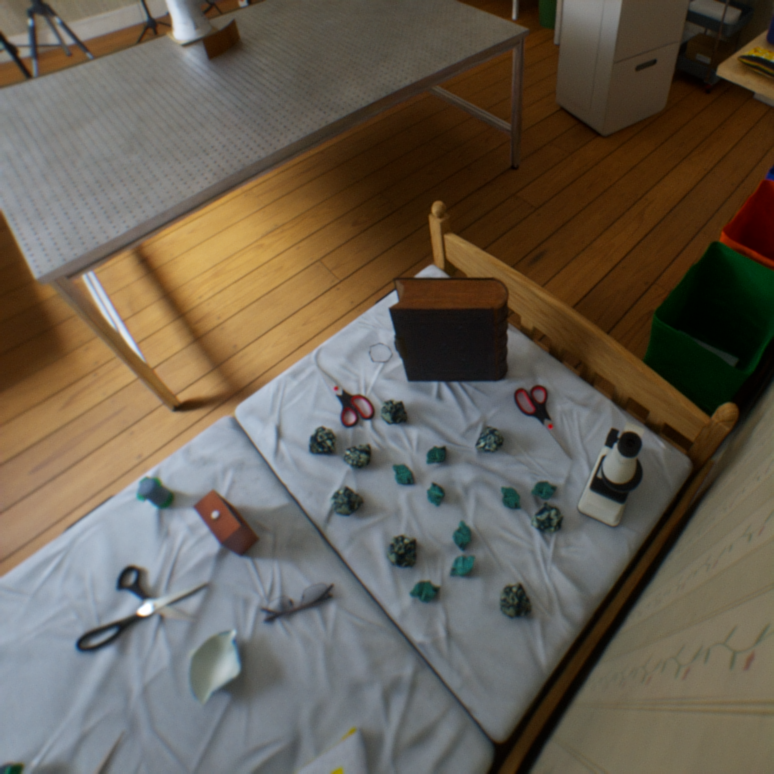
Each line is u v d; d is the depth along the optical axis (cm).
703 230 231.5
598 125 272.3
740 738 21.4
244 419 111.9
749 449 90.4
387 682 79.6
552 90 310.4
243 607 85.4
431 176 246.8
